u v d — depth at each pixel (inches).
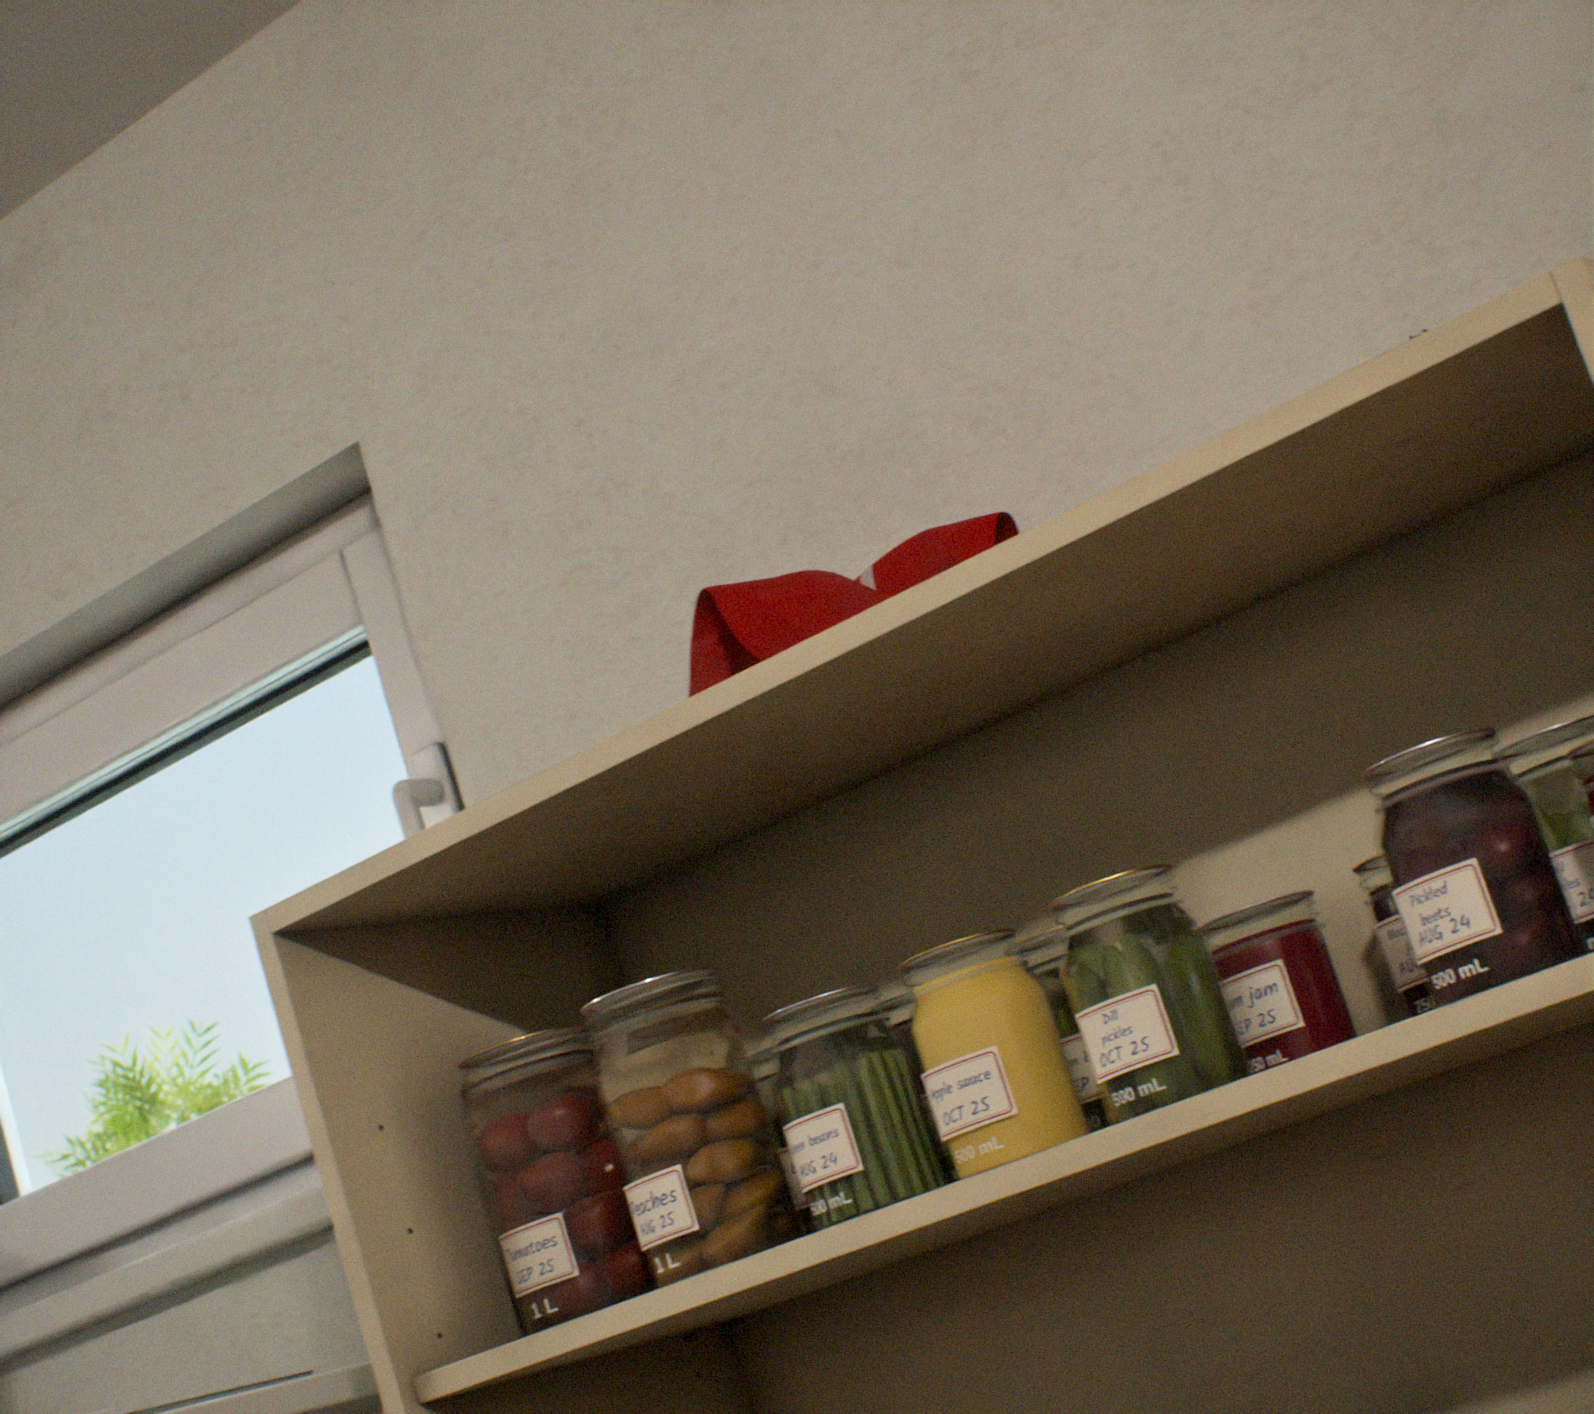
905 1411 78.95
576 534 85.29
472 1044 78.61
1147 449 74.99
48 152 95.41
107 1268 101.25
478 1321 75.18
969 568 63.16
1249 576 69.85
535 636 86.16
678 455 83.23
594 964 83.41
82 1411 97.06
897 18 79.07
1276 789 72.80
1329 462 61.97
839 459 80.21
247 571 97.33
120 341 95.72
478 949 80.09
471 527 87.50
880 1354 79.38
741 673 66.50
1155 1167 71.50
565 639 85.54
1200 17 74.08
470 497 87.51
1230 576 69.24
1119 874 65.60
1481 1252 69.93
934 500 78.53
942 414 78.37
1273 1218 72.92
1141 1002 64.80
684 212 83.06
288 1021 74.36
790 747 72.39
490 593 87.10
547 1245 73.75
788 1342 81.05
